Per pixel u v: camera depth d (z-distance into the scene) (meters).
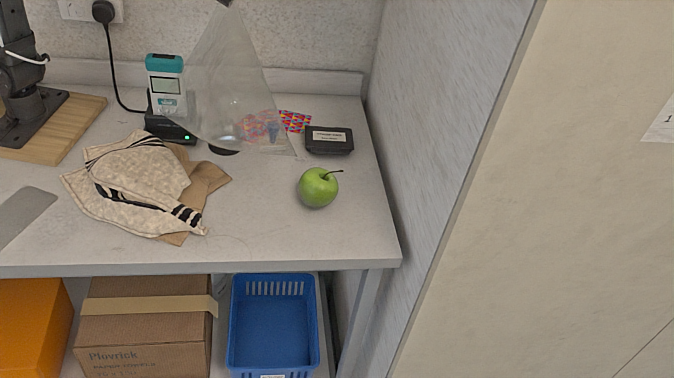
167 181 0.907
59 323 1.332
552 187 0.703
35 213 0.869
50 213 0.874
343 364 1.195
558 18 0.523
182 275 1.366
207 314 1.301
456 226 0.736
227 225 0.905
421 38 0.874
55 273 0.817
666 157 0.689
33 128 0.983
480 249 0.782
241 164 1.024
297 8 1.103
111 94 1.136
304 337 1.497
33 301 1.290
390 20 1.067
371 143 1.128
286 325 1.518
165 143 1.005
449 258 0.788
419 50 0.884
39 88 1.075
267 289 1.541
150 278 1.346
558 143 0.646
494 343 1.003
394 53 1.036
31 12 1.039
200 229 0.861
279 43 1.154
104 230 0.862
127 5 1.053
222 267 0.858
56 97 1.060
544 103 0.598
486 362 1.058
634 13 0.530
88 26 1.073
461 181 0.706
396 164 1.018
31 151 0.952
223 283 1.528
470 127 0.678
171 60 0.947
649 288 0.929
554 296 0.907
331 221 0.944
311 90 1.230
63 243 0.833
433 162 0.814
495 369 1.087
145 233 0.852
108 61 1.121
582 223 0.768
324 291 1.647
